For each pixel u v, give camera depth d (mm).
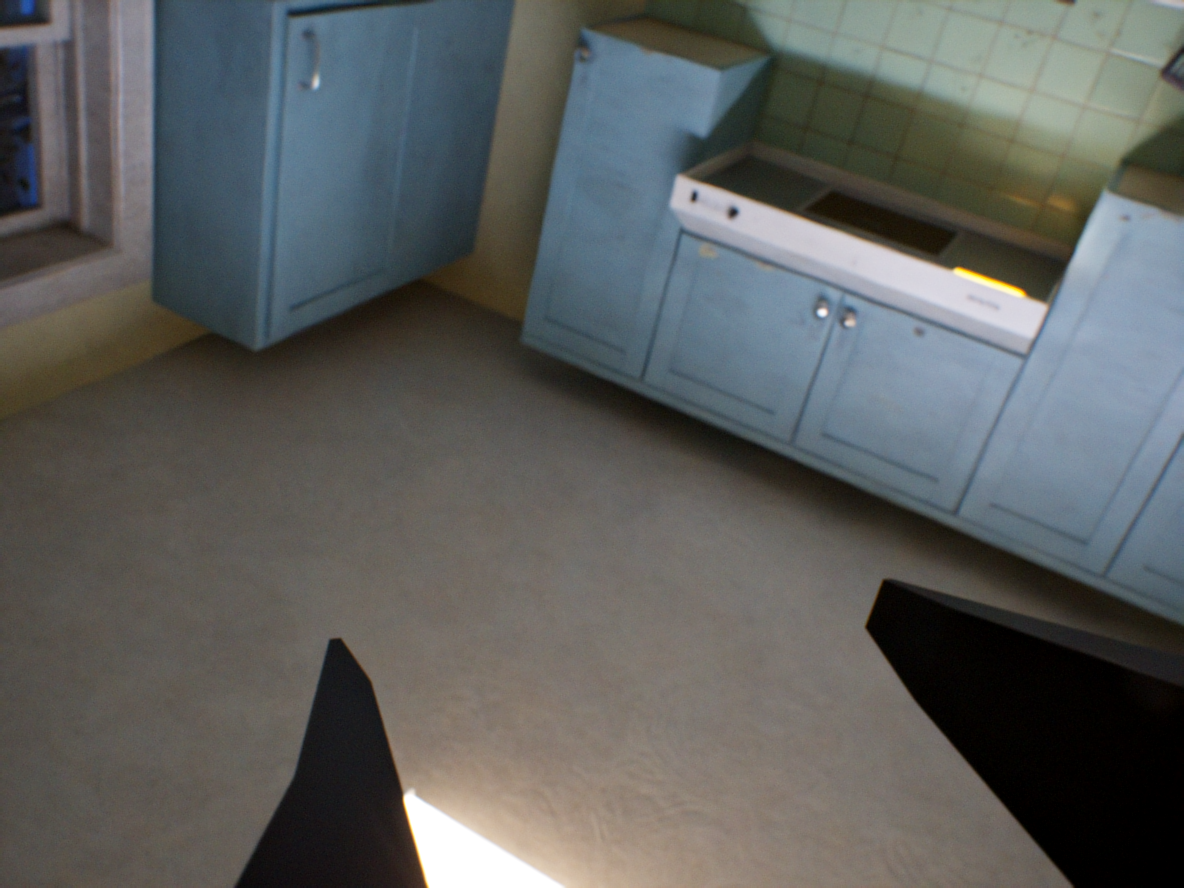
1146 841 145
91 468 2228
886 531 2589
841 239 2182
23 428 2298
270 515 2210
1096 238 2074
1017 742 161
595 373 2727
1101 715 149
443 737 1808
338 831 98
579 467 2574
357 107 2393
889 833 1813
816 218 2330
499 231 3082
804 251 2227
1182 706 139
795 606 2281
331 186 2428
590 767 1813
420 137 2672
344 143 2405
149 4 2181
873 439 2452
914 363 2342
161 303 2538
